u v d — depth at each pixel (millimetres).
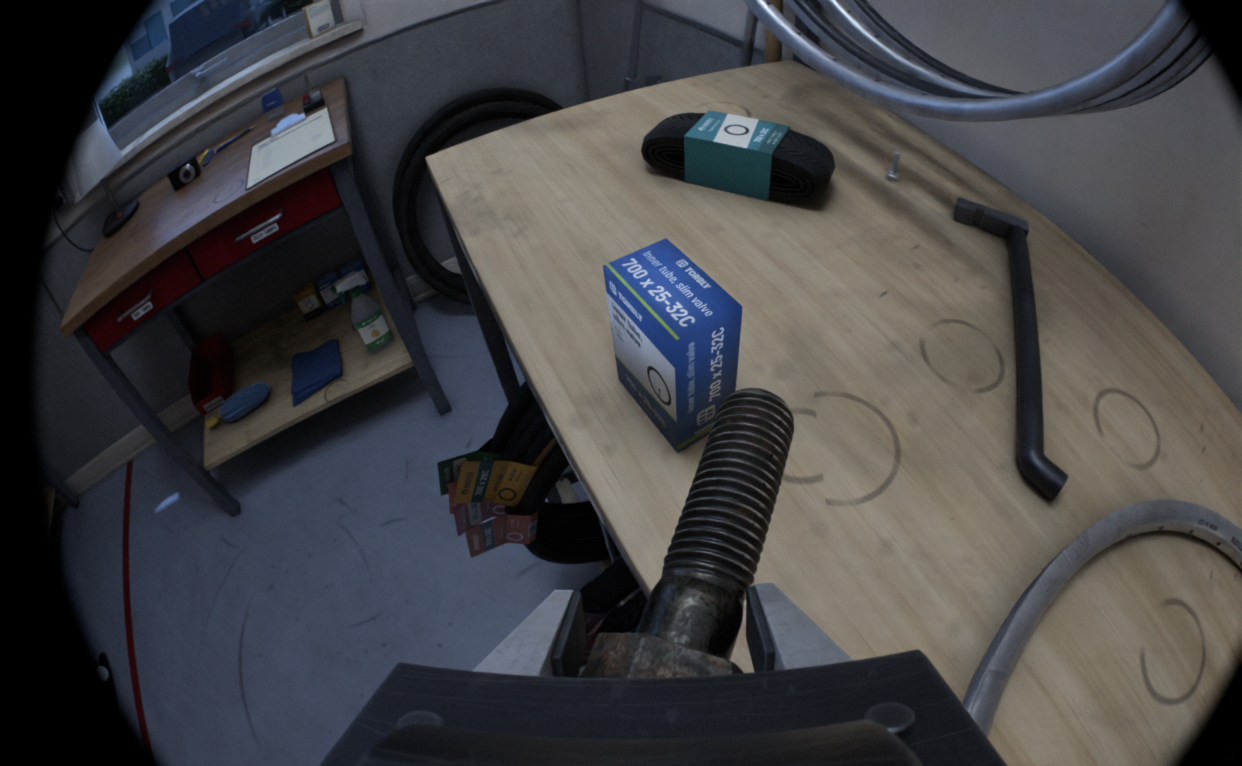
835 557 334
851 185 586
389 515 1449
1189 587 276
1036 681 265
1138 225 468
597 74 1644
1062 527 329
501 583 1334
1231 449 345
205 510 1429
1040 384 383
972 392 407
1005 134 596
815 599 318
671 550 147
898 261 504
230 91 1091
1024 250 486
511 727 58
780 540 343
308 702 1089
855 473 370
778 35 541
